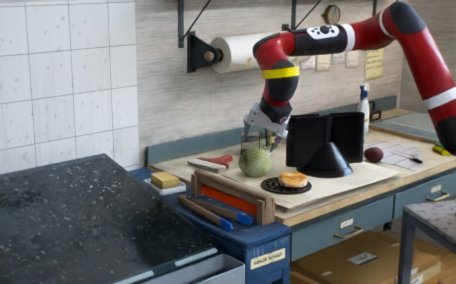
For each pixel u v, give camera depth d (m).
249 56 2.468
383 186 2.258
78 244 1.766
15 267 1.638
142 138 2.473
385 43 2.088
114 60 2.310
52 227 1.821
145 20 2.374
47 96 2.171
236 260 1.812
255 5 2.711
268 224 1.909
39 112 2.164
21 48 2.078
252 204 1.943
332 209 2.093
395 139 2.841
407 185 2.398
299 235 2.036
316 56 3.025
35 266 1.653
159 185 2.167
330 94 3.148
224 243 1.859
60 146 2.240
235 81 2.725
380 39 2.069
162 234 1.868
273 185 2.174
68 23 2.166
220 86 2.676
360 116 2.309
